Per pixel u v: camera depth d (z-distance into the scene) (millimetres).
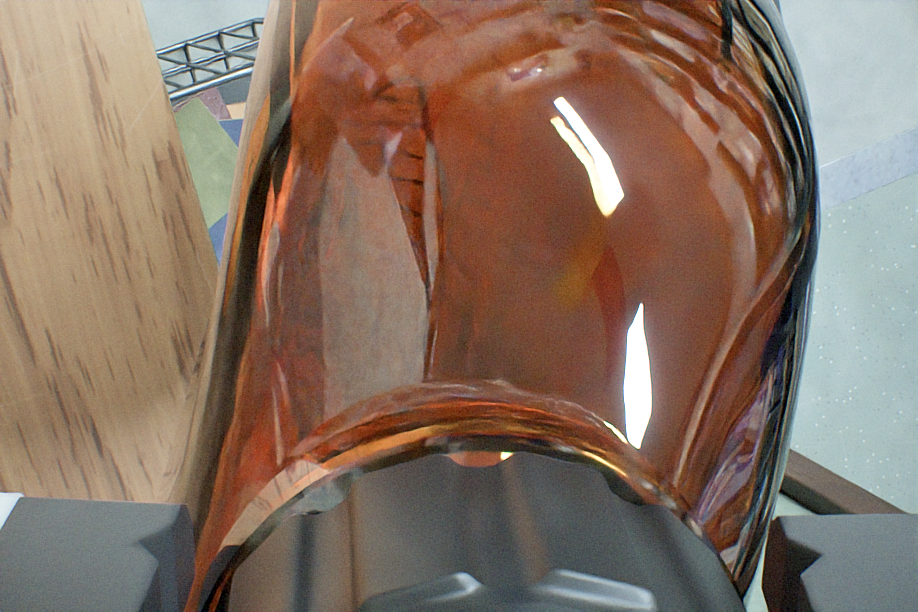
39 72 310
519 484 84
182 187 327
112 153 320
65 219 319
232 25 1214
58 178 316
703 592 78
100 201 321
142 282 328
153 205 326
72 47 312
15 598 86
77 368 327
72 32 311
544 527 78
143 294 329
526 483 84
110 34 314
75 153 317
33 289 319
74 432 329
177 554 97
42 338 322
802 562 95
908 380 1569
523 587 73
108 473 334
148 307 330
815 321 1505
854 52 1455
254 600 81
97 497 335
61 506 97
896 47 1473
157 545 95
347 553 81
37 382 324
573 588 73
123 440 334
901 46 1475
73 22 311
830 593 89
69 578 89
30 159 313
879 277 1525
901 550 94
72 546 92
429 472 86
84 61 313
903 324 1550
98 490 334
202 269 333
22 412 324
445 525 78
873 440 1568
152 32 1190
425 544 77
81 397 328
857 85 1464
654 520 87
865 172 1488
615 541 78
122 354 330
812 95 1446
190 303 334
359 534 80
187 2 1195
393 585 73
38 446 327
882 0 1455
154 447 337
